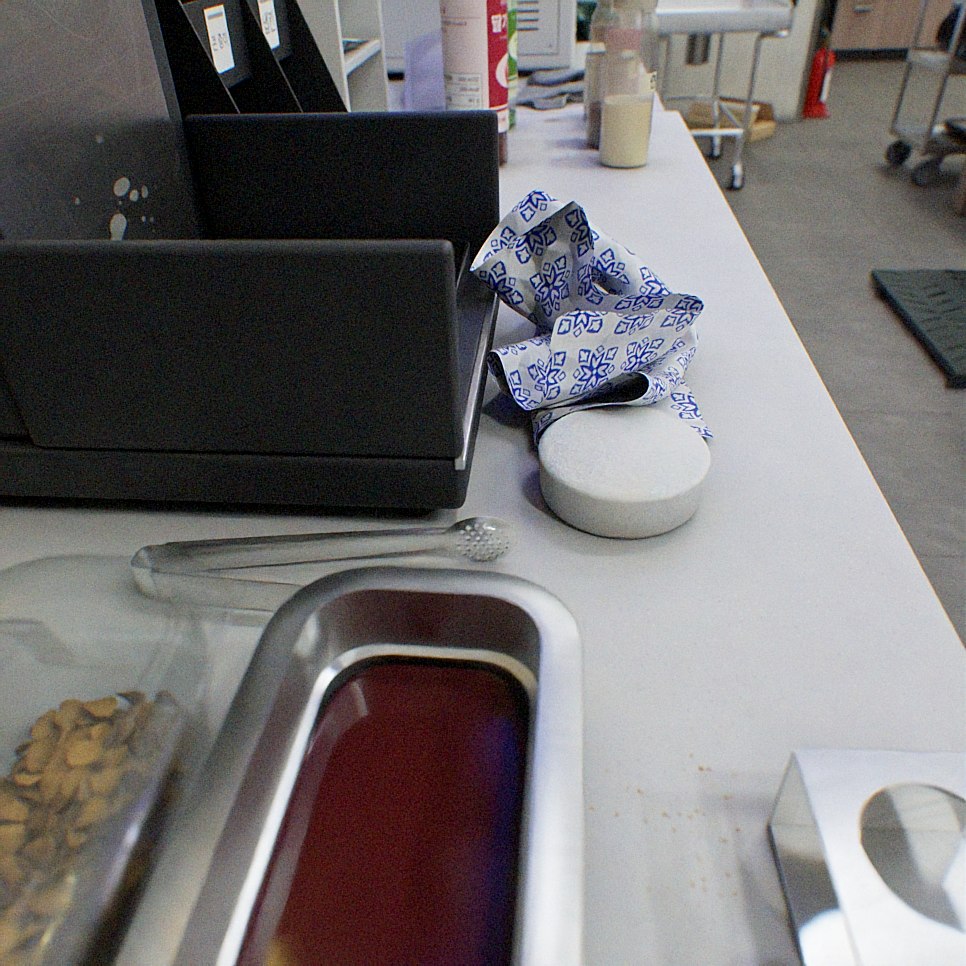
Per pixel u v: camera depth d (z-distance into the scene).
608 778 0.289
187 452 0.396
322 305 0.339
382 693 0.286
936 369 2.358
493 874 0.231
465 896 0.226
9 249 0.338
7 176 0.372
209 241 0.333
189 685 0.331
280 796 0.248
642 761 0.295
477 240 0.578
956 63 3.616
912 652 0.333
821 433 0.470
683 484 0.385
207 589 0.362
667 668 0.330
